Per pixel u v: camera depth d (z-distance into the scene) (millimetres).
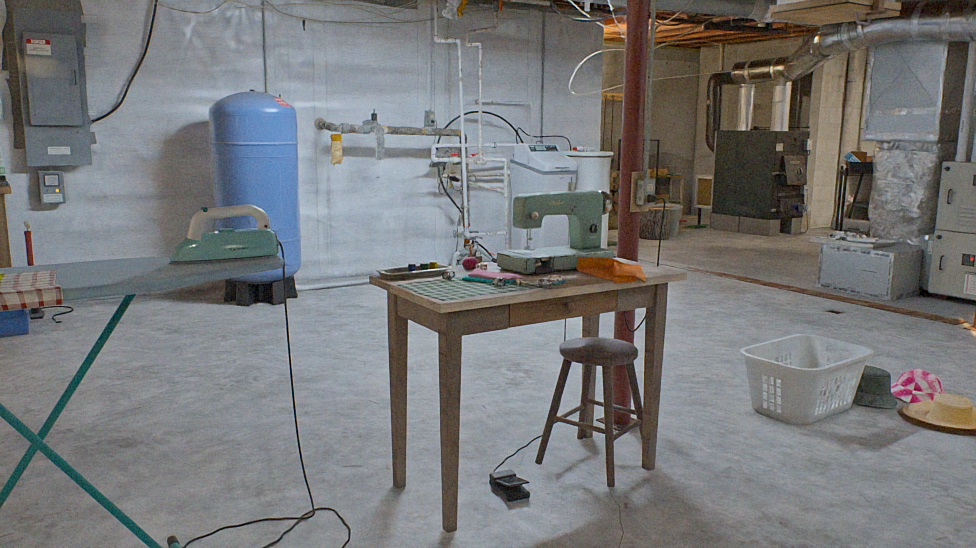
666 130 11059
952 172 5677
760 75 9437
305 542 2342
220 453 2976
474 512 2535
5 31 5031
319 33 6122
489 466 2883
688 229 9937
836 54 6365
